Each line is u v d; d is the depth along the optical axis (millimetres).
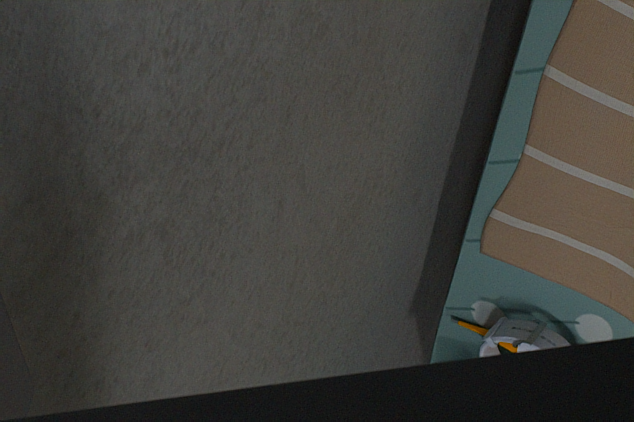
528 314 749
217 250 483
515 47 835
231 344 557
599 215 665
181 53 374
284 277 585
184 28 368
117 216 386
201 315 502
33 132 317
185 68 382
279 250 558
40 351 380
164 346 479
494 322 773
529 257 717
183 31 369
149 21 346
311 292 643
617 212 656
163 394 504
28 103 309
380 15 534
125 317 430
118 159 368
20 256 341
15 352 121
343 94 538
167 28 358
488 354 763
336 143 562
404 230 781
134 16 337
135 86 357
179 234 440
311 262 616
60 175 341
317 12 463
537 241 704
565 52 610
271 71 448
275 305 593
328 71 506
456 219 931
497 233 717
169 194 415
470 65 736
